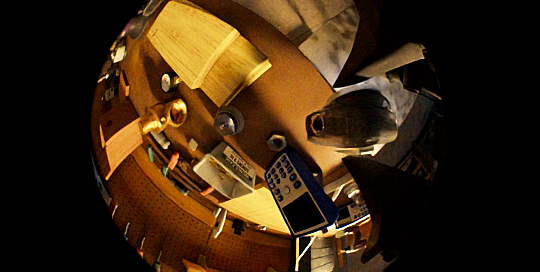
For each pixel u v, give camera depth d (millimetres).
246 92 166
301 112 172
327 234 566
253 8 606
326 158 208
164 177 335
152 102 186
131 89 165
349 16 118
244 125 192
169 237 166
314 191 131
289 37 754
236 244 362
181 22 64
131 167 196
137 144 240
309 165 220
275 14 639
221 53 103
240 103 175
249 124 190
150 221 145
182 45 84
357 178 56
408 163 949
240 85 133
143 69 138
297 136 192
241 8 97
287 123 183
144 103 189
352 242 312
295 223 138
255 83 158
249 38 125
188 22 67
